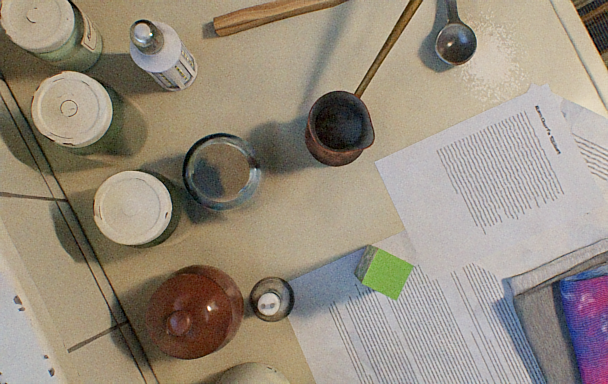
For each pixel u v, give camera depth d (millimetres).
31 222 534
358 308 630
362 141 564
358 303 630
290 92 638
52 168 635
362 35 640
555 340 611
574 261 621
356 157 627
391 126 637
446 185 634
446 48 629
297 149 636
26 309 400
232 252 632
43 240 539
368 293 630
